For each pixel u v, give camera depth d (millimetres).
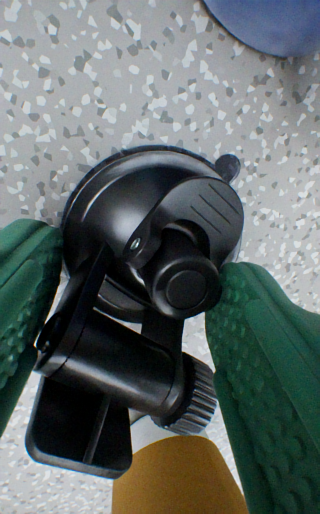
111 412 68
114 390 61
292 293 115
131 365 62
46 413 56
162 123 77
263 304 54
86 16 64
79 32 65
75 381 58
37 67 66
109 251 75
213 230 74
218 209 72
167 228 75
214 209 72
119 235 74
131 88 72
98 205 76
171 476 92
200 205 71
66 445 54
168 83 74
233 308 67
